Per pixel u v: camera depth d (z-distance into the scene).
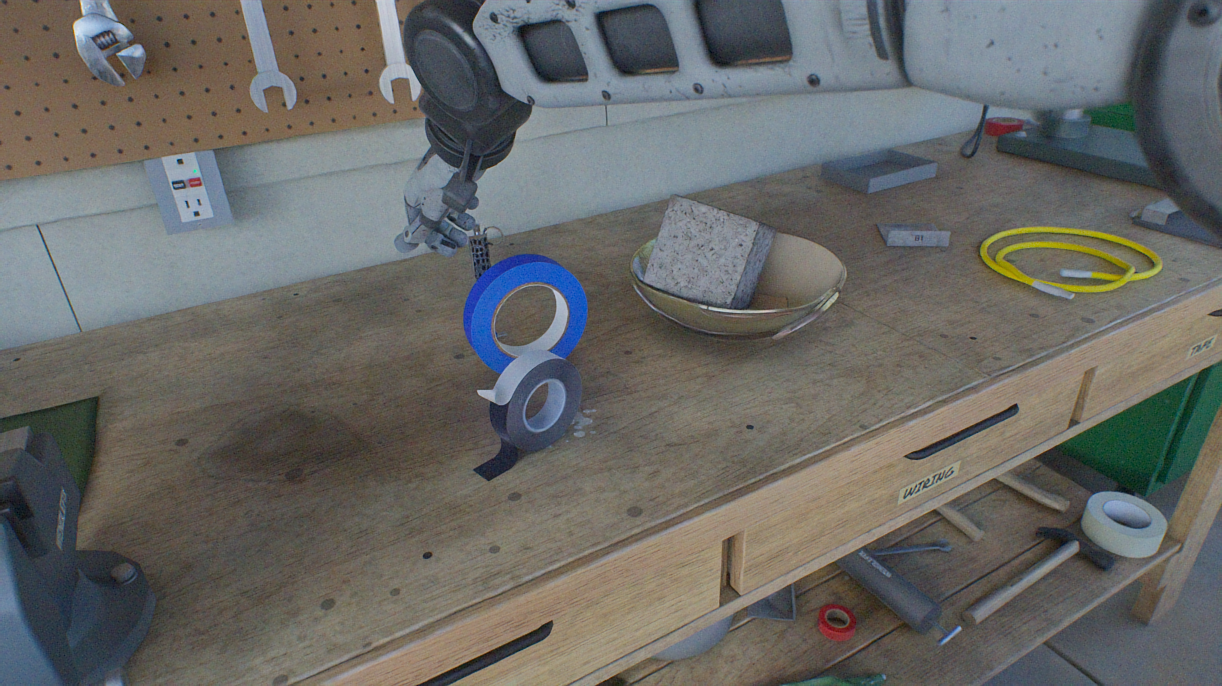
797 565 0.781
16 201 0.846
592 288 0.952
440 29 0.440
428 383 0.768
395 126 1.017
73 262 0.902
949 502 1.566
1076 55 0.239
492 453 0.662
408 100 0.956
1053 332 0.810
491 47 0.430
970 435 0.776
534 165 1.148
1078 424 0.982
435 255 1.068
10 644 0.366
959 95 0.271
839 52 0.304
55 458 0.533
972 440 0.856
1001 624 1.296
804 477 0.630
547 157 1.154
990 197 1.190
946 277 0.940
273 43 0.857
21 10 0.740
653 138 1.233
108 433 0.712
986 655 1.244
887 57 0.291
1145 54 0.219
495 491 0.618
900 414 0.690
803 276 0.881
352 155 1.003
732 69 0.344
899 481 0.813
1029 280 0.899
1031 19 0.245
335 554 0.562
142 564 0.561
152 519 0.604
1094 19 0.233
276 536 0.582
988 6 0.252
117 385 0.789
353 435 0.694
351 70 0.909
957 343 0.798
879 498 0.807
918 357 0.776
